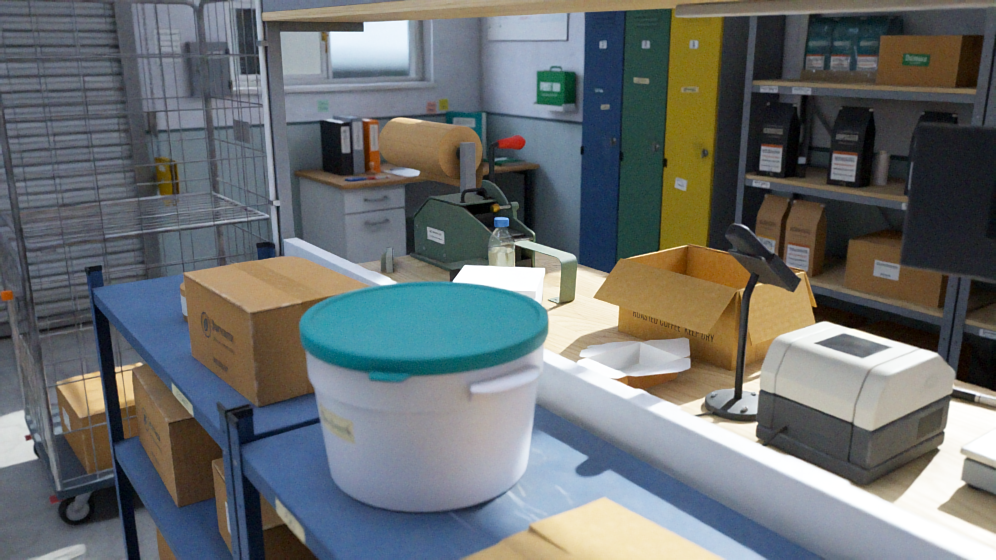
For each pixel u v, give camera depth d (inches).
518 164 216.17
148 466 77.45
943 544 33.66
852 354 47.75
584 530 38.11
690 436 43.86
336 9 68.10
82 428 102.86
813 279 138.12
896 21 132.28
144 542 103.47
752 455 40.98
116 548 102.26
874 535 35.93
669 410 46.03
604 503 40.52
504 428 40.43
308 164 209.64
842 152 131.12
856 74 134.17
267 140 84.14
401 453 39.09
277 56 82.39
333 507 40.92
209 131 129.19
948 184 37.18
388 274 89.79
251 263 61.53
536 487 42.71
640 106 162.07
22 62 167.33
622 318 71.24
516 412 40.83
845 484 38.26
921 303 124.58
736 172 154.57
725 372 62.77
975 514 43.78
